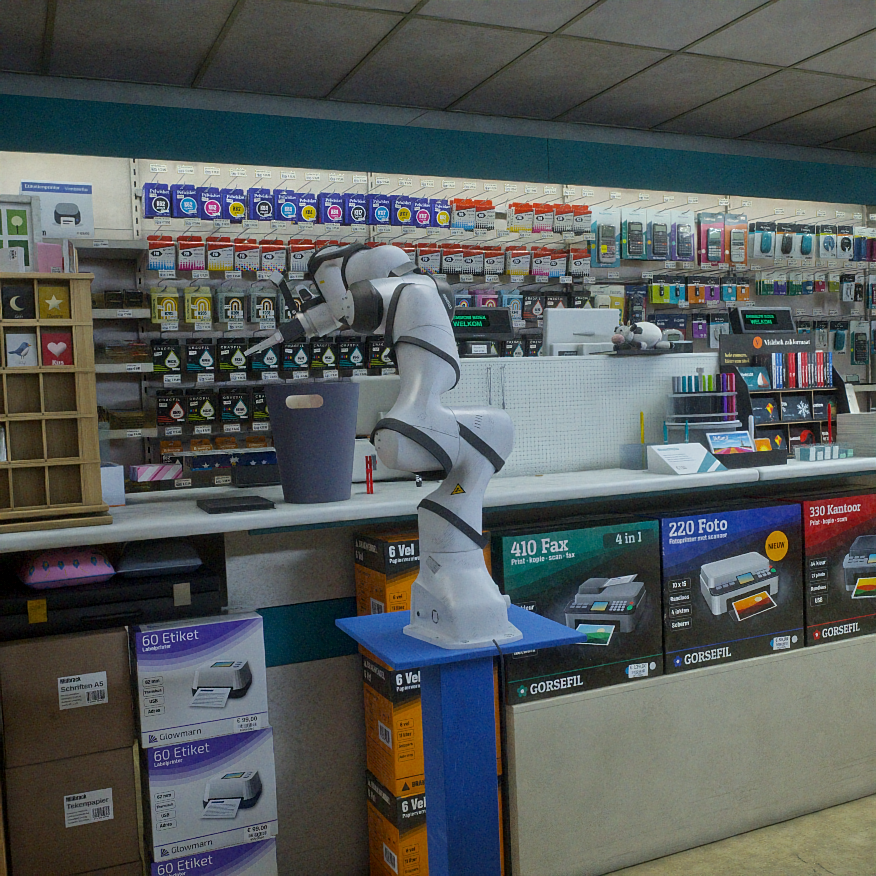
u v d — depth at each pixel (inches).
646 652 99.41
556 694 94.93
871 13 139.90
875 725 112.82
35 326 75.93
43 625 81.16
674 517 100.54
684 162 179.27
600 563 96.74
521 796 93.00
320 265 84.44
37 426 76.87
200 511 84.63
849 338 220.16
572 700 95.17
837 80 170.79
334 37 141.55
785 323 124.61
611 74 163.30
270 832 86.64
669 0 132.85
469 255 170.28
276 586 93.51
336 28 138.15
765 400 116.51
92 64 147.78
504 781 95.04
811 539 108.42
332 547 95.79
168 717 82.62
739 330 121.86
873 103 185.73
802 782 108.19
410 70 157.29
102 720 81.44
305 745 95.06
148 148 139.40
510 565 92.42
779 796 106.80
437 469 64.43
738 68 162.53
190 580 86.20
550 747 94.24
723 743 103.27
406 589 89.34
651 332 113.92
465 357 104.83
